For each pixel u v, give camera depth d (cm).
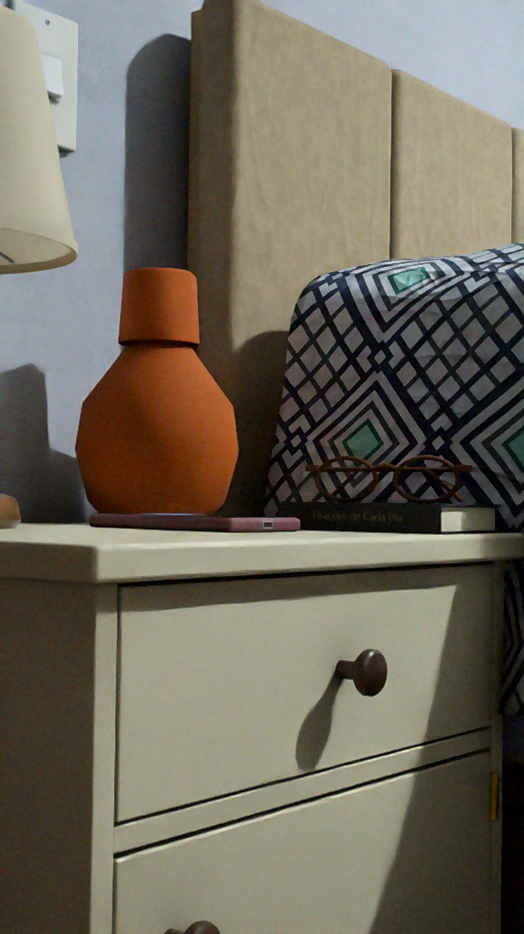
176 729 68.6
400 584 85.6
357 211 136.8
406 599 86.2
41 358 113.6
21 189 84.6
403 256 143.8
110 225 120.3
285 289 127.1
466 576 92.4
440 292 111.6
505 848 101.9
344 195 135.0
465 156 154.6
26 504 112.2
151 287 107.8
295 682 76.7
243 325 122.0
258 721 74.0
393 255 143.1
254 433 123.2
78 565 63.2
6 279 110.6
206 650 70.5
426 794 88.1
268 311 125.0
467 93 171.9
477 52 174.0
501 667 96.4
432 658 88.7
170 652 68.2
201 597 70.2
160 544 66.2
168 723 68.1
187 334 108.6
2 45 85.9
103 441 104.9
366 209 138.2
